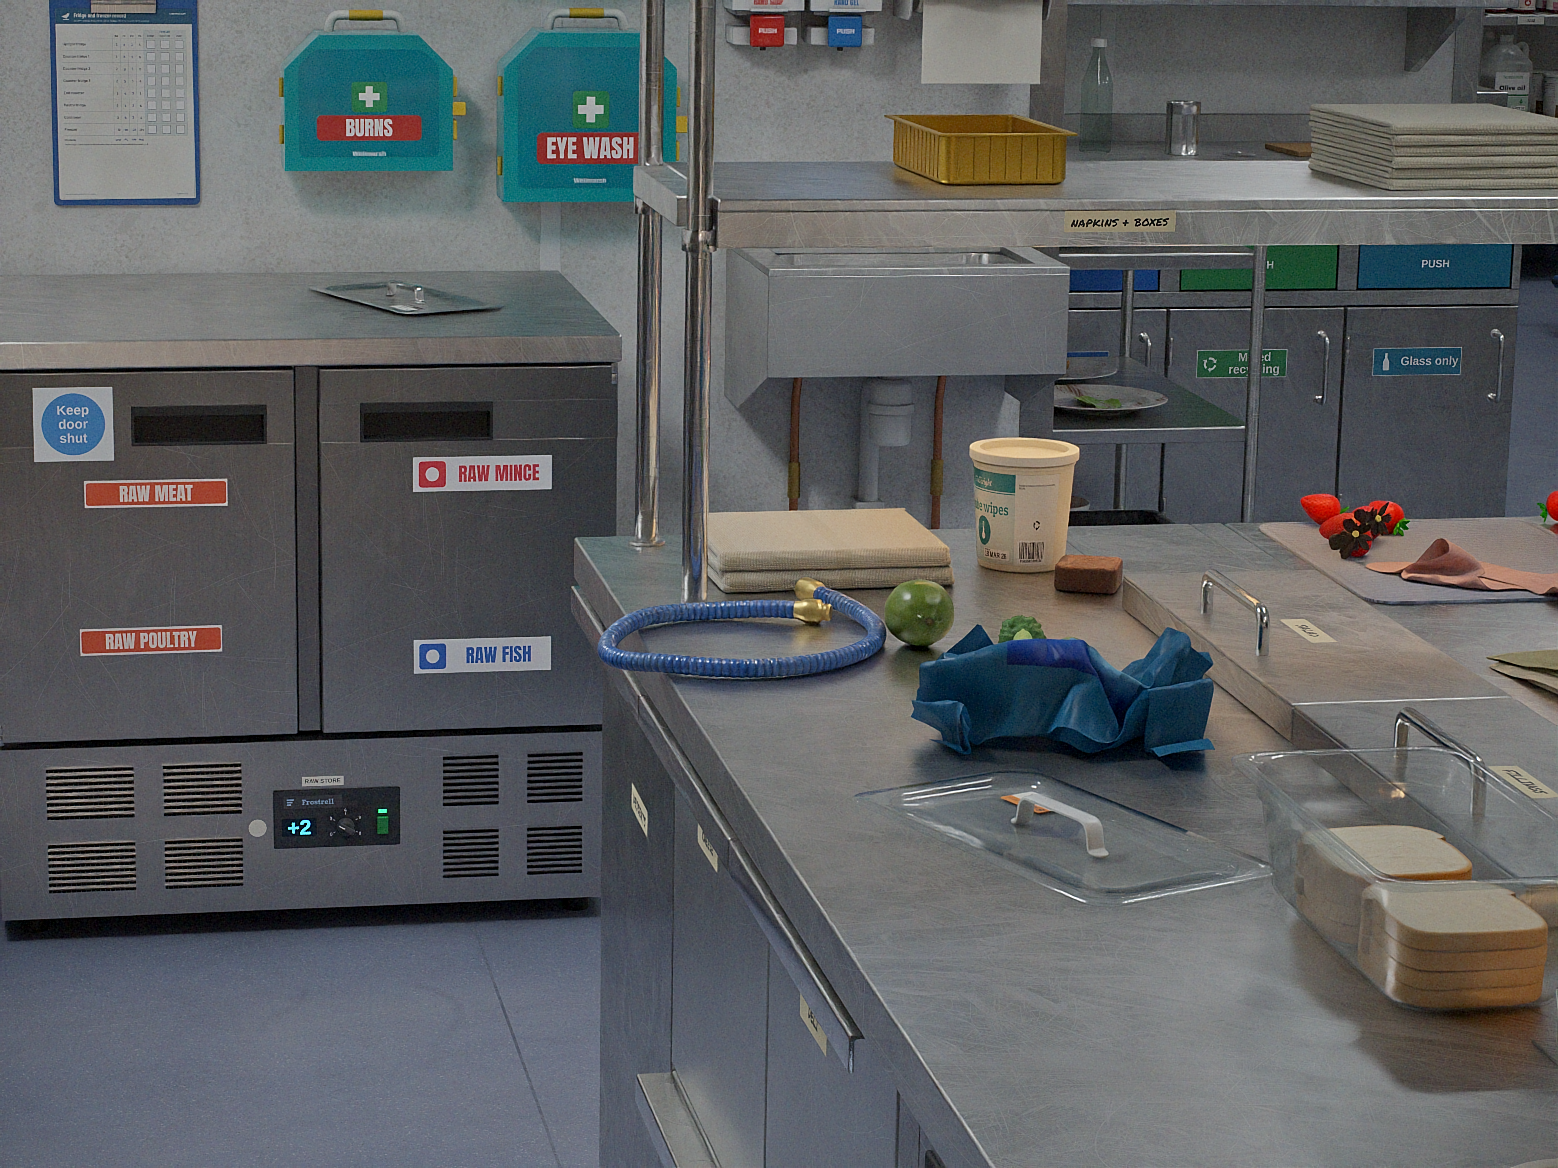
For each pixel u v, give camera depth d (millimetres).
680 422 5971
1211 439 6634
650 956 3499
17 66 5640
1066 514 3622
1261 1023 2315
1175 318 7623
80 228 5714
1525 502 8676
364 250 5808
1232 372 7673
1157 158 7589
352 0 5717
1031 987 2376
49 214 5700
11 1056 4781
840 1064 2625
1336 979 2403
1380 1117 2156
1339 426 7758
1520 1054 2267
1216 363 7662
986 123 3670
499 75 5731
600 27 5802
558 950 5254
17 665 5135
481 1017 4966
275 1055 4805
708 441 3401
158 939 5268
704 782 2992
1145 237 3425
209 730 5209
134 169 5700
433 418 5204
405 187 5798
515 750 5303
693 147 3334
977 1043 2269
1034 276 5647
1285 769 2912
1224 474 7721
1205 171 3658
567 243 5869
